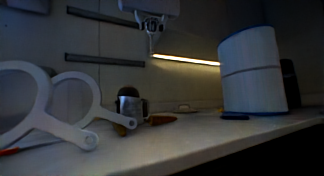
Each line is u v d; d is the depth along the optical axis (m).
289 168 0.232
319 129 0.340
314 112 0.408
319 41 0.695
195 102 0.974
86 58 0.682
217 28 0.686
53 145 0.194
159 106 0.835
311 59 0.724
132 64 0.790
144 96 0.814
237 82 0.457
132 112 0.350
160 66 0.897
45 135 0.279
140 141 0.189
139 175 0.110
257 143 0.190
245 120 0.327
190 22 0.602
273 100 0.395
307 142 0.281
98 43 0.734
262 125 0.253
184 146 0.156
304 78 0.753
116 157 0.134
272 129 0.217
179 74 0.961
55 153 0.157
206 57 0.945
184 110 0.710
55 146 0.188
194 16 0.620
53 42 0.640
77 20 0.702
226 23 0.729
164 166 0.121
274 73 0.406
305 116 0.336
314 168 0.279
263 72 0.410
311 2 0.721
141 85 0.815
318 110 0.458
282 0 0.847
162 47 0.739
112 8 0.800
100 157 0.136
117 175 0.103
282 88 0.406
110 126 0.357
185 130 0.248
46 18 0.641
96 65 0.714
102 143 0.190
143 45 0.860
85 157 0.138
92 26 0.732
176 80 0.941
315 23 0.708
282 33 0.850
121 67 0.774
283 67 0.622
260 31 0.424
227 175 0.167
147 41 0.867
